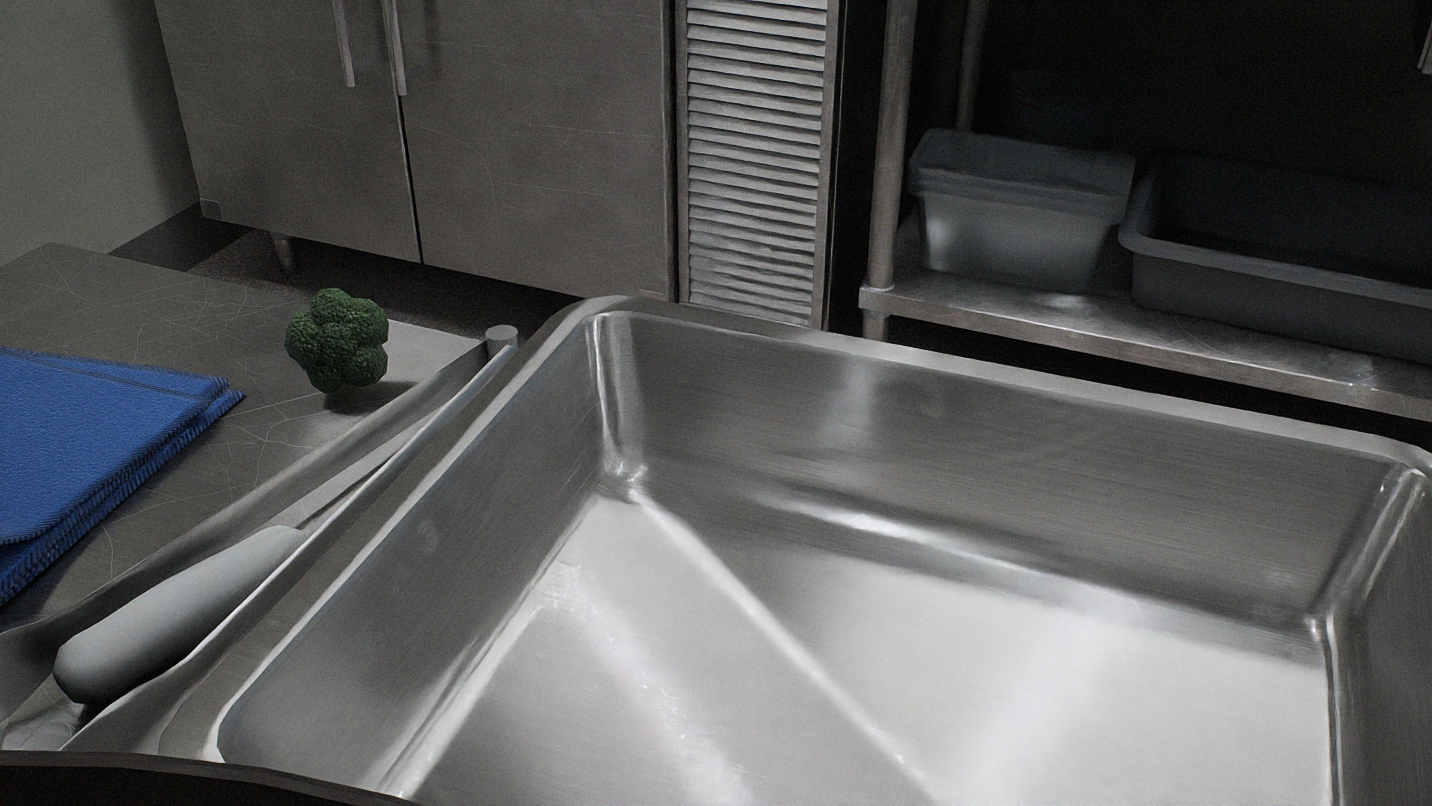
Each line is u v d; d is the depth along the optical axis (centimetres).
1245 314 187.6
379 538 38.1
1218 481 44.2
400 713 39.5
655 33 184.2
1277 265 179.4
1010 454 46.5
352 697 37.2
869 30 191.7
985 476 47.2
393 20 193.0
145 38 232.3
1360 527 43.1
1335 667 42.7
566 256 211.1
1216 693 41.9
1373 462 42.1
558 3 187.7
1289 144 225.9
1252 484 43.8
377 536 38.2
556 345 47.4
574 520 48.6
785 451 49.7
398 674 39.3
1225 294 186.9
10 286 64.1
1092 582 46.3
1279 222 210.6
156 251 245.8
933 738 40.2
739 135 192.2
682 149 196.1
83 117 223.3
